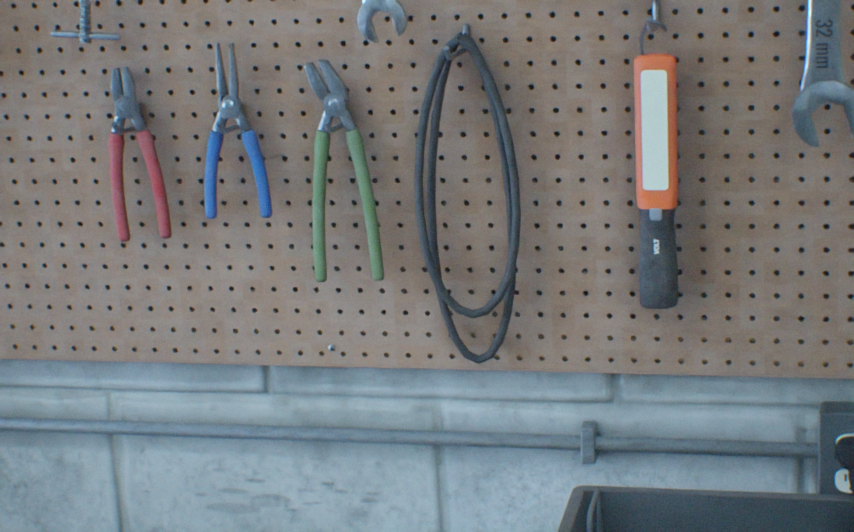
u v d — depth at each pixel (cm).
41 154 193.5
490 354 185.0
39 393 205.2
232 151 188.1
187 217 191.5
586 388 188.6
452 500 196.1
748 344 180.7
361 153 181.2
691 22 172.8
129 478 205.1
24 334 200.4
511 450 192.8
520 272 184.3
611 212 180.2
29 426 203.7
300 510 201.0
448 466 195.1
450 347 188.5
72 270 196.6
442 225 185.0
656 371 183.9
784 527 172.6
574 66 176.8
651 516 175.5
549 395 189.9
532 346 186.3
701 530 174.7
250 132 183.4
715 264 179.2
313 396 196.9
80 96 190.4
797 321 178.8
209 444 201.4
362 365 191.6
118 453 204.9
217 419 200.2
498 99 175.6
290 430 196.1
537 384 189.8
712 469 187.9
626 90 176.3
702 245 178.9
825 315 178.0
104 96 189.8
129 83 185.1
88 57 188.9
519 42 177.4
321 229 184.1
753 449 183.9
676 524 175.1
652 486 190.1
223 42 184.8
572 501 173.6
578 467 191.5
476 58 174.8
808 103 166.9
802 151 173.9
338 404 196.3
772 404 184.7
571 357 185.6
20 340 200.7
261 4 182.7
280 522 202.1
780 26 171.0
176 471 203.4
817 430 184.0
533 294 184.7
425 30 179.4
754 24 171.5
